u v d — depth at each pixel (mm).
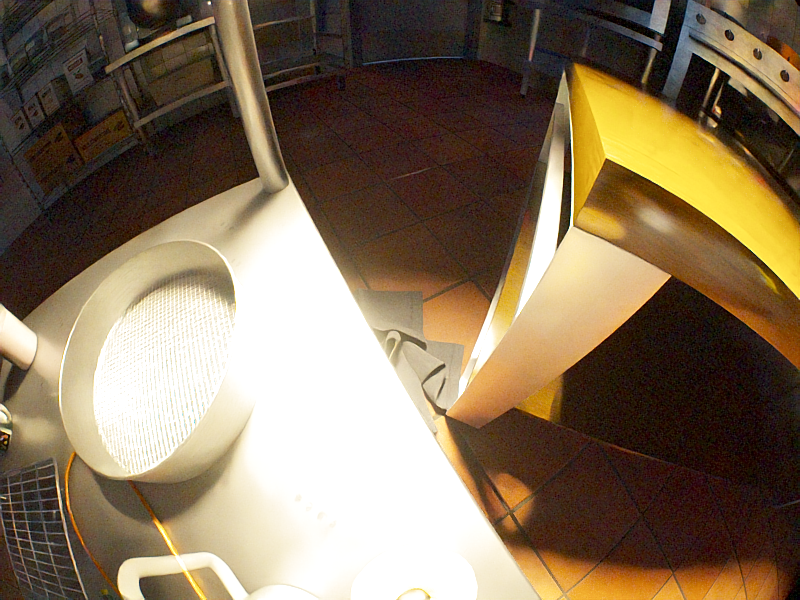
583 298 137
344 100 1292
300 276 298
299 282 293
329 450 200
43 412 176
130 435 182
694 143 129
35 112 509
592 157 102
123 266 241
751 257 60
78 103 843
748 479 156
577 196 115
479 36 1924
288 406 220
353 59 1729
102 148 977
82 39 555
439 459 196
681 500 286
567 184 555
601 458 378
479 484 379
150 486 165
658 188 76
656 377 298
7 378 184
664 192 75
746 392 247
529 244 442
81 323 202
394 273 618
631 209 89
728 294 78
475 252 651
